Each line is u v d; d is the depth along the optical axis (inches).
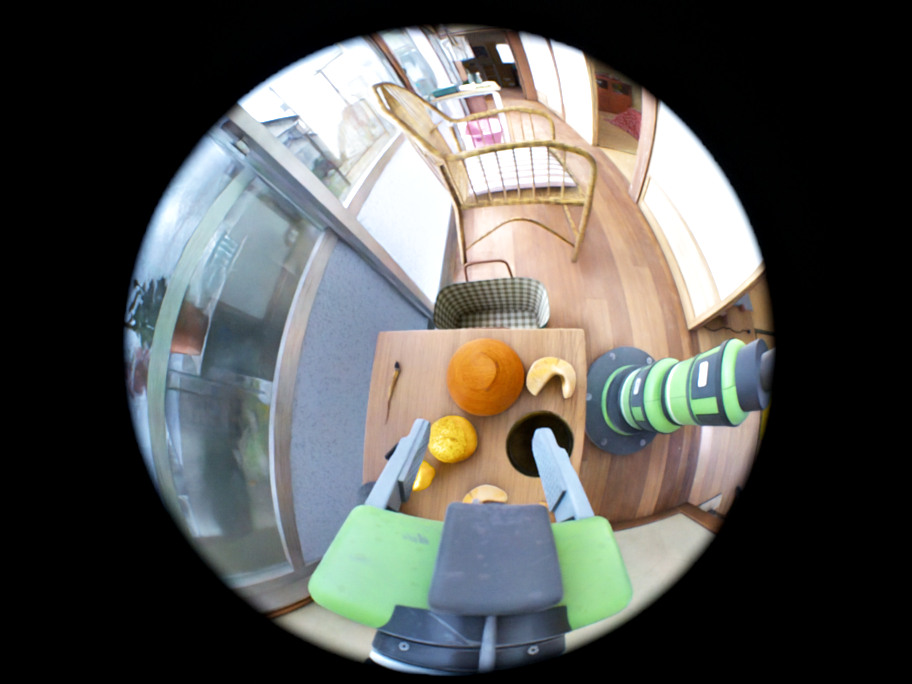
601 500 21.44
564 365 10.62
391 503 3.37
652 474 19.02
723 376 4.81
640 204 28.80
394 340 15.60
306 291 13.74
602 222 32.49
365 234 17.69
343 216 14.61
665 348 23.41
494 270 37.60
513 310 34.31
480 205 25.30
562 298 32.14
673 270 24.02
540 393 11.44
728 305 10.41
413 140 15.61
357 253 19.16
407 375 14.49
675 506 14.01
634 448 20.72
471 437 11.19
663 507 15.43
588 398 25.22
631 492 19.70
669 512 13.66
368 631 4.17
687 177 9.17
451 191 23.20
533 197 22.00
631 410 17.30
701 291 16.67
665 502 15.63
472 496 10.24
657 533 10.99
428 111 26.22
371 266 21.54
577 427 10.18
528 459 7.66
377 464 13.47
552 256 34.53
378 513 2.46
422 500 11.78
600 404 24.63
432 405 13.36
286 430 11.74
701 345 19.74
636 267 28.15
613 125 39.22
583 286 31.36
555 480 3.78
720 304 11.93
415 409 13.66
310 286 14.06
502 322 34.42
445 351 14.04
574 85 20.16
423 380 14.01
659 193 19.96
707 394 6.27
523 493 10.09
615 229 31.14
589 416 24.79
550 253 34.81
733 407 3.61
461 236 32.24
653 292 26.03
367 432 14.39
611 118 41.19
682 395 9.36
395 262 23.05
